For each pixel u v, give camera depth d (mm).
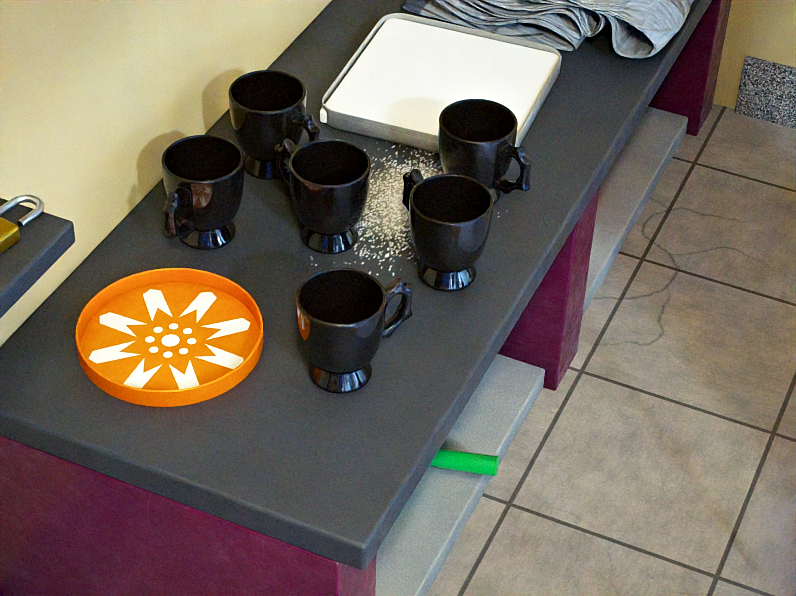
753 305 2639
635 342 2563
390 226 2042
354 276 1802
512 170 2138
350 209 1942
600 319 2602
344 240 1994
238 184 1943
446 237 1877
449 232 1871
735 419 2441
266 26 2266
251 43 2237
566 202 2090
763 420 2442
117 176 1997
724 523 2286
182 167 1993
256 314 1892
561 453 2378
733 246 2752
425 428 1778
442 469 2293
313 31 2379
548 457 2371
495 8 2381
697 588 2197
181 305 1914
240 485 1708
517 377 2439
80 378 1820
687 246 2748
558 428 2416
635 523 2281
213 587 1805
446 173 2048
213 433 1763
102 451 1741
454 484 2273
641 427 2423
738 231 2783
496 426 2360
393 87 2235
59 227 1432
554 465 2359
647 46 2323
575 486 2330
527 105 2212
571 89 2286
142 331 1878
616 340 2565
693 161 2932
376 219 2052
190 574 1808
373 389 1822
